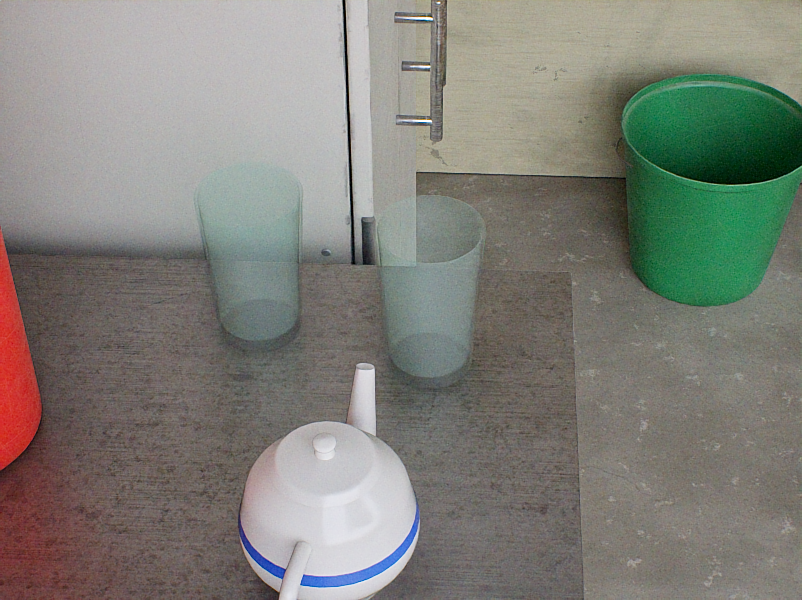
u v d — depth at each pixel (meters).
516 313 1.071
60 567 0.904
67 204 1.169
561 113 2.474
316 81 1.081
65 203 1.169
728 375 2.194
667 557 1.944
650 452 2.082
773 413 2.136
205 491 0.949
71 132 1.124
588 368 2.207
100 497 0.946
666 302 2.314
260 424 0.992
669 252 2.243
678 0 2.324
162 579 0.897
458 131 2.510
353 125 1.107
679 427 2.117
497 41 2.391
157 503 0.941
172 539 0.920
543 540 0.917
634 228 2.290
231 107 1.100
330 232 1.173
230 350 1.045
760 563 1.936
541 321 1.065
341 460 0.835
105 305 1.081
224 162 1.134
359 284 1.096
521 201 2.505
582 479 2.045
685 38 2.367
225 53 1.070
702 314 2.293
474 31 2.381
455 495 0.945
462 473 0.958
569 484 0.951
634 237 2.304
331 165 1.130
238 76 1.082
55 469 0.963
